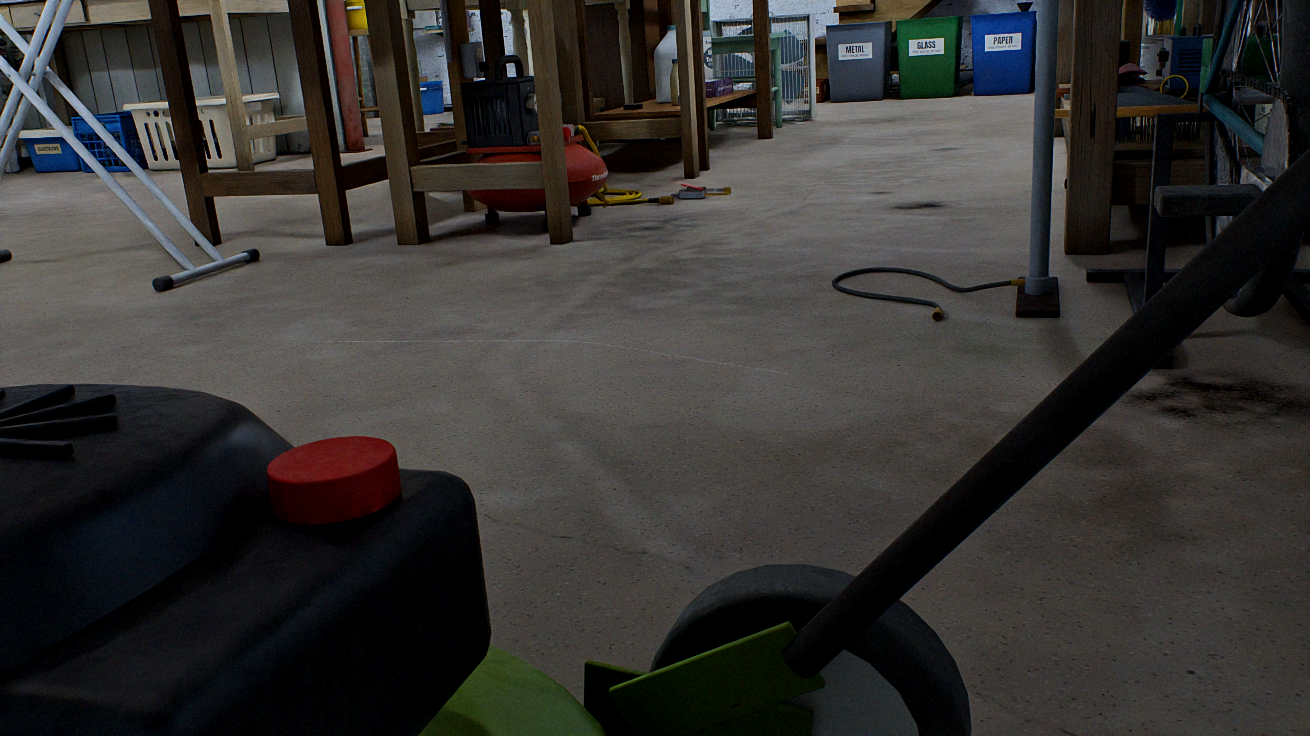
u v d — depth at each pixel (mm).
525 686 630
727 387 1592
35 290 2667
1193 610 933
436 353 1875
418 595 434
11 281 2806
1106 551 1043
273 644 357
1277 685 824
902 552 532
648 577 1054
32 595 360
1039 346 1681
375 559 411
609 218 3127
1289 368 1507
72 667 340
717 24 5799
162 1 2934
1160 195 1086
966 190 3177
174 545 404
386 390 1690
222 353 1971
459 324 2059
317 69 2850
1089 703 819
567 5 3787
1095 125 2187
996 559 1042
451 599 460
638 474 1302
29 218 4015
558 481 1298
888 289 2095
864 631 600
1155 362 472
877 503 1179
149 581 389
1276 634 890
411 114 2860
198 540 414
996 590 987
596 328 1963
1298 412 1349
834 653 563
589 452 1381
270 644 356
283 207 3833
